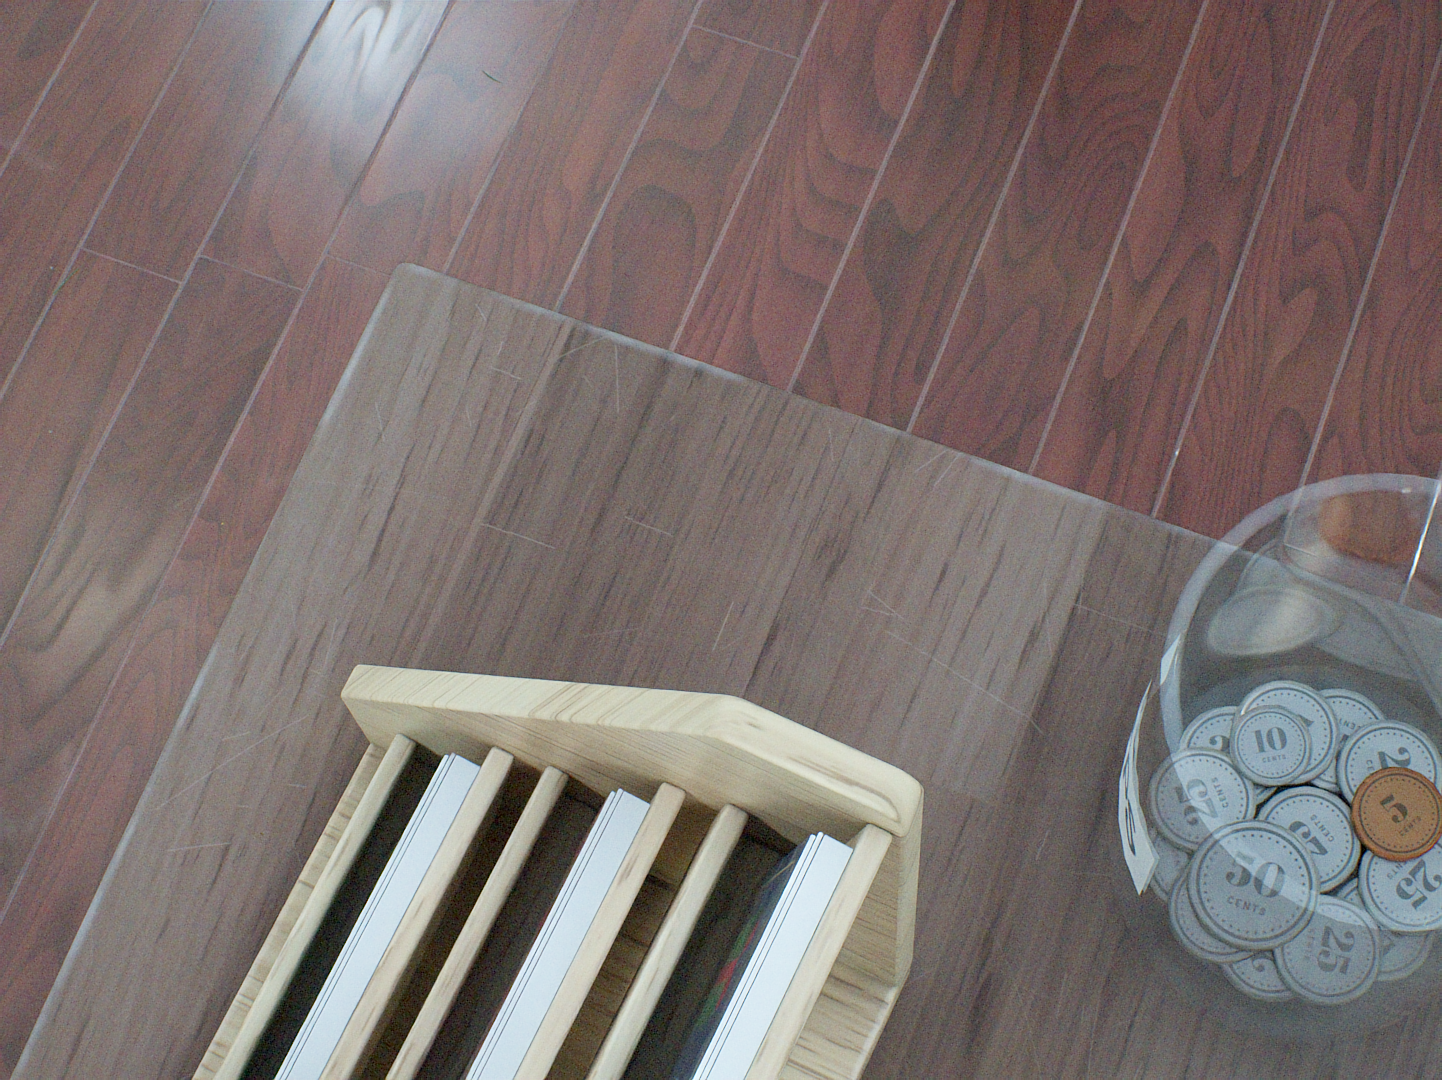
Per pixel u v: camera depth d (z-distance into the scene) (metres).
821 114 1.689
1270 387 1.601
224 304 1.662
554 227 1.669
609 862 0.464
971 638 0.585
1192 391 1.603
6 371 1.654
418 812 0.506
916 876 0.475
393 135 1.701
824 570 0.593
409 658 0.591
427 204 1.681
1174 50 1.693
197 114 1.716
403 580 0.598
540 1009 0.455
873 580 0.592
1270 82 1.681
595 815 0.521
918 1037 0.553
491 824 0.565
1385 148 1.659
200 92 1.722
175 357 1.650
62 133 1.717
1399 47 1.686
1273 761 0.558
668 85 1.703
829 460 0.603
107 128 1.716
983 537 0.594
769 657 0.586
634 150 1.687
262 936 0.569
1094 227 1.648
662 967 0.451
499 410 0.612
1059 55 1.696
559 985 0.457
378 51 1.726
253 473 1.617
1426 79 1.676
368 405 0.615
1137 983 0.555
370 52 1.726
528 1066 0.451
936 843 0.569
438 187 1.685
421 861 0.503
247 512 1.608
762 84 1.700
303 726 0.586
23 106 1.727
